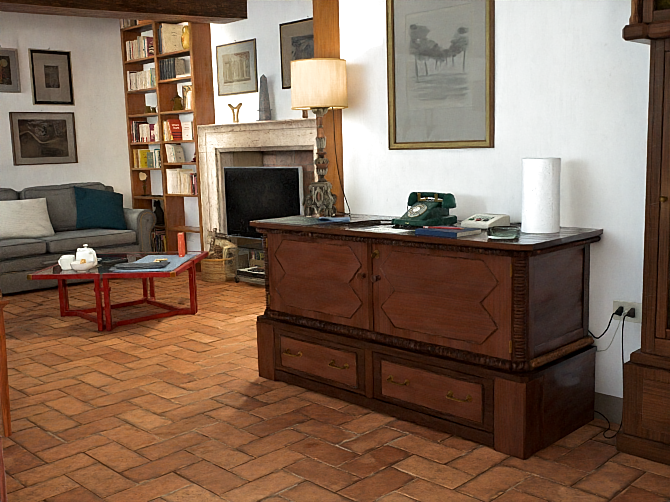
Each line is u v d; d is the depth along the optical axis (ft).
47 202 21.556
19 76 21.882
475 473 8.377
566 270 9.244
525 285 8.553
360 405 10.516
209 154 21.640
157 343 14.416
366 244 10.172
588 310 9.708
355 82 12.228
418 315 9.655
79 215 21.634
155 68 22.865
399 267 9.785
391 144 11.743
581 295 9.579
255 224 11.585
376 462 8.741
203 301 18.249
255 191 19.829
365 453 9.015
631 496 7.733
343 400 10.755
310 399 10.974
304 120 18.497
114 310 17.516
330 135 12.860
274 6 19.701
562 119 9.719
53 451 9.342
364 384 10.416
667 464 8.423
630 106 9.068
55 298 19.175
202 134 21.712
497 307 8.785
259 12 20.157
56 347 14.338
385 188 12.048
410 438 9.418
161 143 23.147
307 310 11.212
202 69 21.702
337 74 11.560
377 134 12.027
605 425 9.658
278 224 11.190
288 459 8.900
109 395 11.425
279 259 11.517
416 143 11.397
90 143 23.686
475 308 9.000
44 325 16.201
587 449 8.930
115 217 22.100
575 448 8.975
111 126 24.141
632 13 8.015
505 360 8.767
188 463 8.865
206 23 21.667
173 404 10.934
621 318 9.290
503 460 8.703
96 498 8.045
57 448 9.433
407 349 9.814
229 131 20.822
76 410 10.802
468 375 9.106
